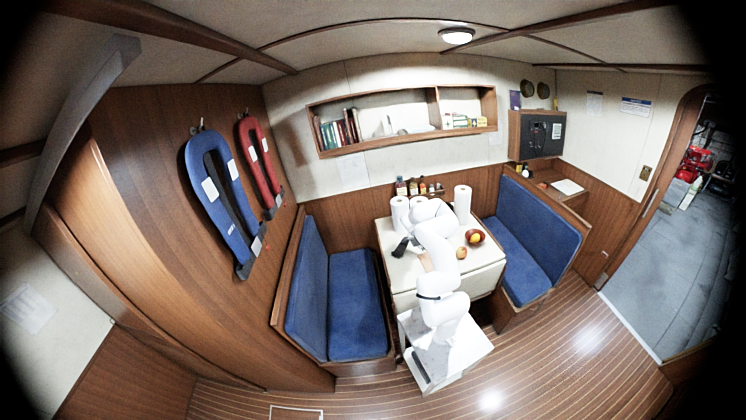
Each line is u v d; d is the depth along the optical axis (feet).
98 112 0.497
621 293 2.442
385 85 3.843
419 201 4.473
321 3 0.963
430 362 2.148
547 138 4.007
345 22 1.462
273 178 3.478
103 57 0.250
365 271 5.122
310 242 4.571
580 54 1.380
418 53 3.451
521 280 3.517
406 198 4.599
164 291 1.241
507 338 3.590
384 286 6.407
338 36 1.897
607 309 2.447
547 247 3.331
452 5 1.064
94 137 0.500
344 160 4.647
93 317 1.454
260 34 1.200
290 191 4.798
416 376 3.285
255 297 2.326
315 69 3.554
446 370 1.964
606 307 2.509
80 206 0.685
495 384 2.703
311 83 3.709
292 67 3.025
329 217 5.377
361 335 3.586
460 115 3.769
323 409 3.129
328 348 3.436
